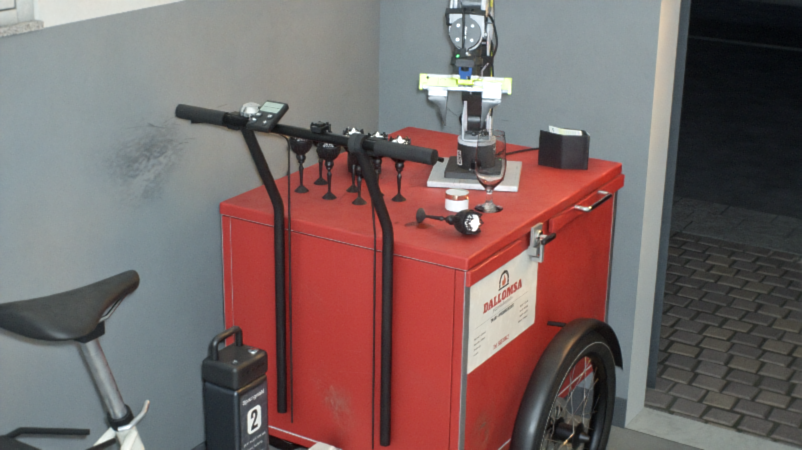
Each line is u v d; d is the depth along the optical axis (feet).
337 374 9.092
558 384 9.256
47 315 6.284
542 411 9.061
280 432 9.559
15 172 8.337
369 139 7.849
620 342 11.502
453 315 8.412
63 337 6.191
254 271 9.242
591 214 10.057
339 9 11.294
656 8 10.446
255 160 8.536
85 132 8.832
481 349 8.708
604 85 10.886
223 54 9.995
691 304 14.623
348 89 11.671
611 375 10.279
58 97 8.546
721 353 13.330
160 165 9.592
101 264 9.229
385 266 8.482
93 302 6.570
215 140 10.114
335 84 11.467
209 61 9.862
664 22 10.571
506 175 9.827
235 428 7.913
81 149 8.830
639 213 11.046
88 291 6.659
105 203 9.145
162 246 9.791
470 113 9.592
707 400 12.304
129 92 9.143
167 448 10.322
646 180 10.924
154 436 10.144
